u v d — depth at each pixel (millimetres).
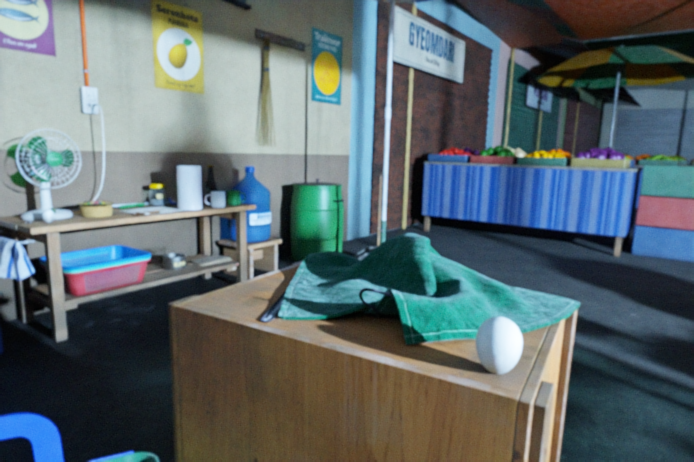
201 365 613
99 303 2473
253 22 3162
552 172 4166
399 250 703
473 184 4611
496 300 636
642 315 2501
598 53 6372
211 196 2597
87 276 2072
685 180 3826
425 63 4995
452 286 637
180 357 632
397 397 468
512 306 624
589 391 1674
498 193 4475
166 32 2664
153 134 2678
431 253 708
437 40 5151
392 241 733
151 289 2738
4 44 2058
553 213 4204
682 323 2394
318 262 808
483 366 467
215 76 2969
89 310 2365
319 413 522
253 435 581
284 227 3660
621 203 3880
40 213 2045
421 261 661
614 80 7710
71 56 2282
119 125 2514
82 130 2365
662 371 1847
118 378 1682
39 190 2241
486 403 421
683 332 2270
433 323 523
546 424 404
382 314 610
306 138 3739
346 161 4212
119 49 2464
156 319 2265
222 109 3045
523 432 408
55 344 1954
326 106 3891
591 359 1940
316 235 3366
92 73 2370
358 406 494
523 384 433
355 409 496
